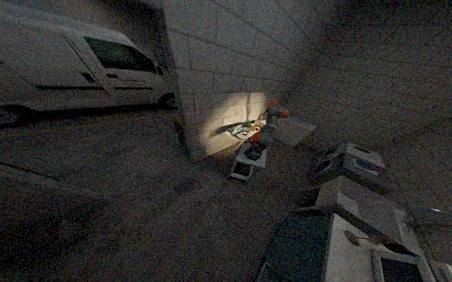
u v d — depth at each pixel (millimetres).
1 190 640
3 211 718
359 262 653
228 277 986
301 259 778
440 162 1186
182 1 566
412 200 1091
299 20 1163
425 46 1447
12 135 1774
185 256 1043
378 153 2067
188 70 820
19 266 754
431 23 1356
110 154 1809
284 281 889
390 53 1633
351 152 1878
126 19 3958
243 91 1419
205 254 1077
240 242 1196
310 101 2601
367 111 2082
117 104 2590
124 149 1943
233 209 1456
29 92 1764
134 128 2470
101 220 1143
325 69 2167
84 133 2084
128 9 3841
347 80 2050
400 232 880
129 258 975
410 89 1674
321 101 2464
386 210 1078
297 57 1664
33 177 737
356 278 595
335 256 657
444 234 789
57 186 841
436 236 808
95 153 1775
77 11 3326
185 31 655
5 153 1524
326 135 2743
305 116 2840
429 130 1640
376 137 2177
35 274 834
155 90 2870
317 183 1911
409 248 795
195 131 1381
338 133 2557
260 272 986
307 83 2466
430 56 1458
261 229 1329
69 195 926
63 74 1838
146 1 499
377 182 1350
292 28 1179
